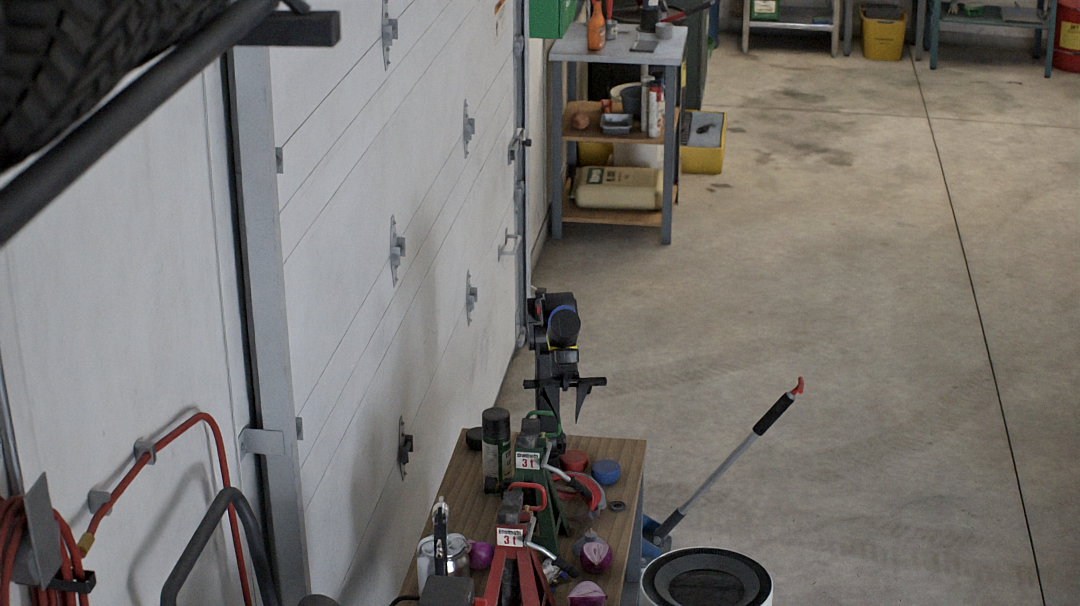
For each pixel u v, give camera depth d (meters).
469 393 4.935
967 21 9.151
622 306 6.236
